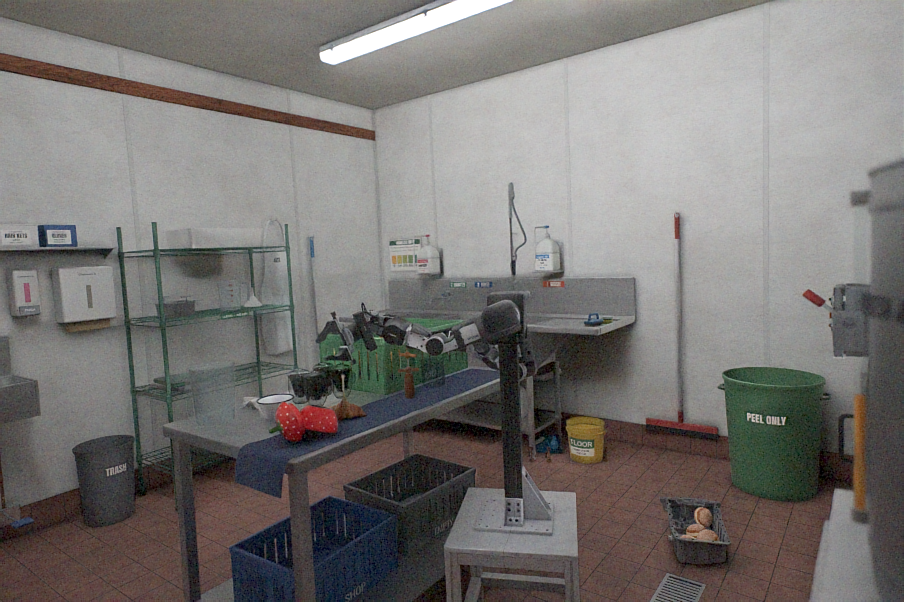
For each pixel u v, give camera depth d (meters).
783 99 3.227
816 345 3.235
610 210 3.878
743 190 3.385
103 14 2.974
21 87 3.034
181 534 1.948
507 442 1.900
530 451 3.693
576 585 1.683
